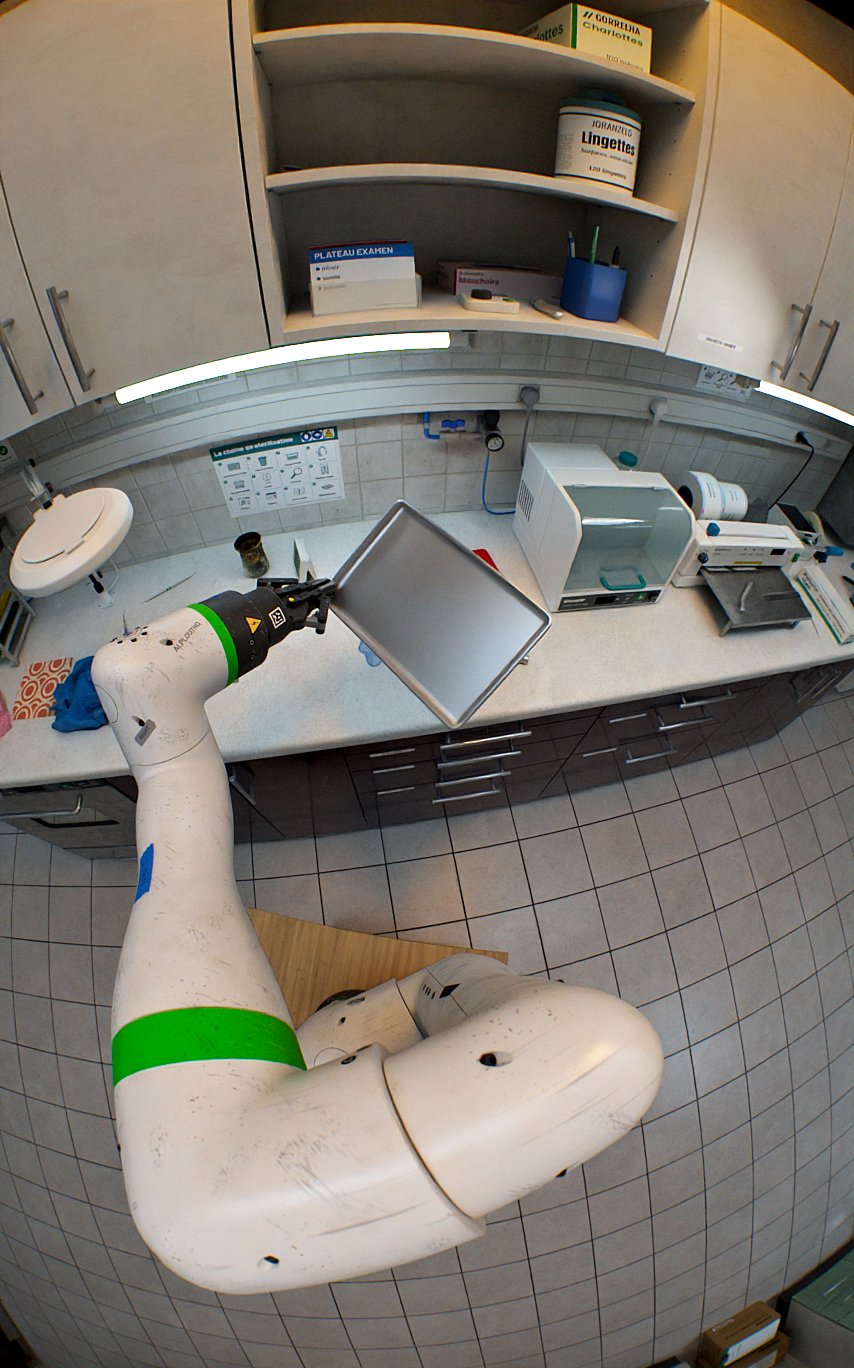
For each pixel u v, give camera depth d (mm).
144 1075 160
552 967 1400
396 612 626
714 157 213
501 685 916
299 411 828
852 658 1080
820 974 1231
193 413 772
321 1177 116
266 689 917
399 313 503
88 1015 1249
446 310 514
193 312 414
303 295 609
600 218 479
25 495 791
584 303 506
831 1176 641
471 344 590
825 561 1157
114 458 803
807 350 470
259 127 224
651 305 487
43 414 457
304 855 1619
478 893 1545
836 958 1250
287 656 957
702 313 456
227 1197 106
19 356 366
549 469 863
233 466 954
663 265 417
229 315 432
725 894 1476
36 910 1440
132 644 394
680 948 1391
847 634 937
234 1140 133
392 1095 155
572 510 796
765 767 1738
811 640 985
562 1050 153
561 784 1495
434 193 478
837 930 1314
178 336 437
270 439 915
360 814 1397
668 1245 698
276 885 1561
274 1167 120
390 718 882
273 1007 236
